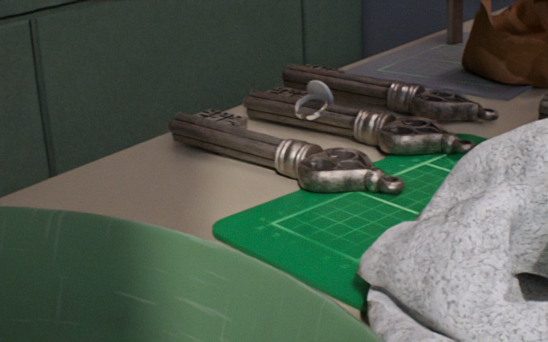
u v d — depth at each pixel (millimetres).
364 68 603
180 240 181
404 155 422
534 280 272
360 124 441
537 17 519
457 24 664
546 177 281
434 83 555
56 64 920
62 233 196
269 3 1200
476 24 544
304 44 1287
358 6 1388
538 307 216
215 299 175
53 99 926
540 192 230
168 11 1043
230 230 345
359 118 443
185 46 1080
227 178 411
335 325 147
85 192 402
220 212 371
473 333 216
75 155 968
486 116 466
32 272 199
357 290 292
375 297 257
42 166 931
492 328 213
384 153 435
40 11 888
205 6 1095
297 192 381
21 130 899
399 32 1361
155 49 1038
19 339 200
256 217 357
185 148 458
